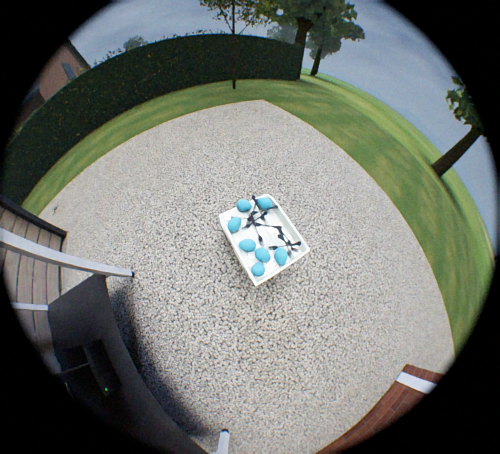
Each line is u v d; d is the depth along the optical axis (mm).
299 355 513
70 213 849
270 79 4042
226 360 500
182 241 825
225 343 553
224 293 695
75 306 316
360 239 870
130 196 980
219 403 334
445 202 1393
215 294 689
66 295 322
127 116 2201
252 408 321
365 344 486
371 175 1285
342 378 383
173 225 874
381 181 1259
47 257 153
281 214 636
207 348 529
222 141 1348
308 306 662
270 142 1369
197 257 784
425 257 755
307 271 765
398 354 358
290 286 722
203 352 514
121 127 1851
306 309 654
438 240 861
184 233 852
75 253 660
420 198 1237
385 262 771
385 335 484
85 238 746
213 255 796
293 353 523
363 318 586
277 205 642
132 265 714
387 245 843
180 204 956
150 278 692
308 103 2421
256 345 554
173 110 1970
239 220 593
